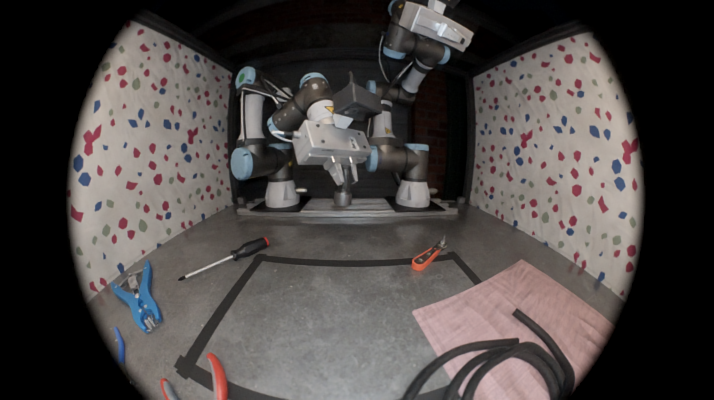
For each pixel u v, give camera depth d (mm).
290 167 526
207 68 323
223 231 370
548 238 253
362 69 1249
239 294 186
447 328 144
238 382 69
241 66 462
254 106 356
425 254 289
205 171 438
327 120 256
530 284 164
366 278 250
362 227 442
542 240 275
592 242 104
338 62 1214
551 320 82
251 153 372
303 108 295
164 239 251
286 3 801
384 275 256
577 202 162
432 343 129
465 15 805
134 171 153
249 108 350
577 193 162
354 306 194
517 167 381
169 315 98
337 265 282
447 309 173
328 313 181
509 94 348
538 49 153
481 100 502
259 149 390
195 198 393
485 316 144
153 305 85
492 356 83
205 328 112
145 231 188
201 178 420
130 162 137
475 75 482
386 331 154
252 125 368
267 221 460
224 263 246
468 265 259
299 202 568
